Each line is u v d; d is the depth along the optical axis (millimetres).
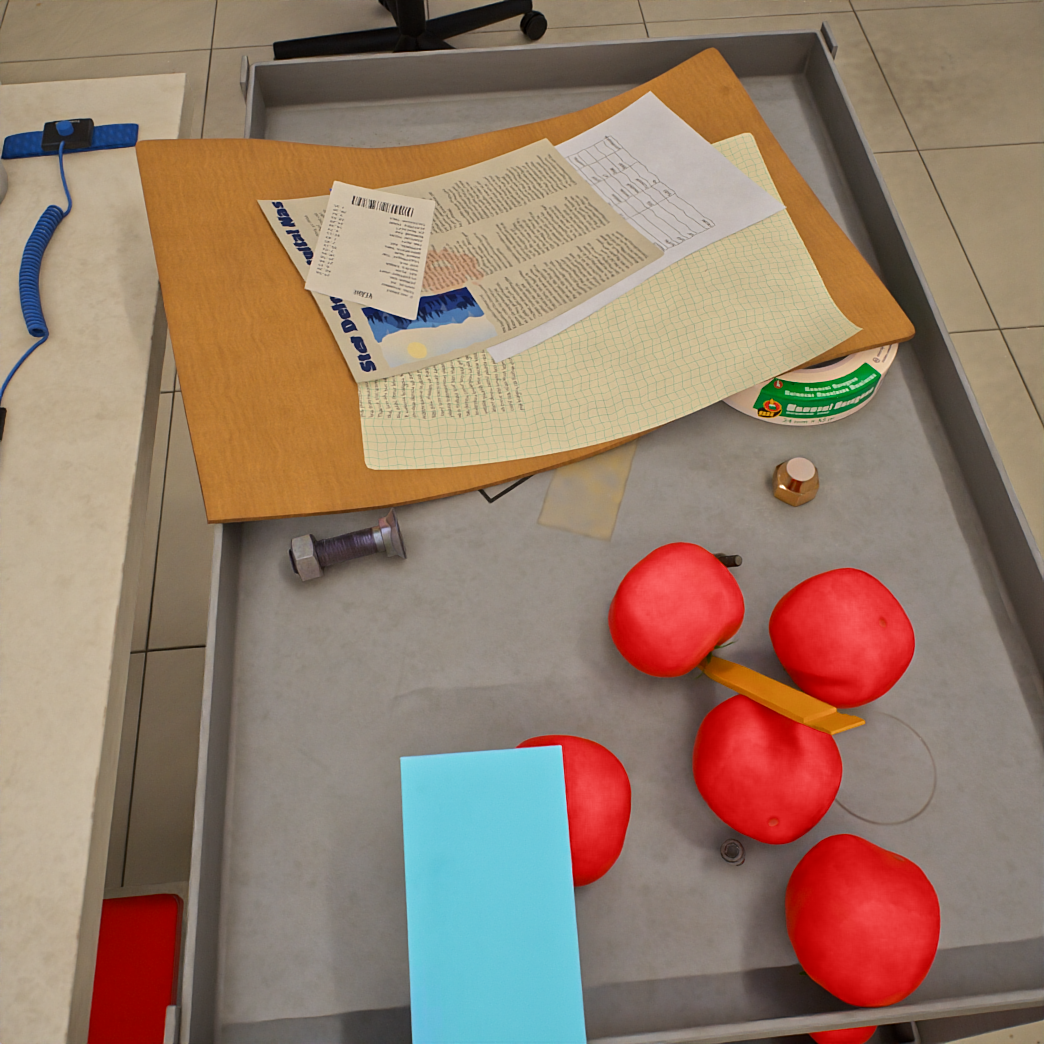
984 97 2002
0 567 538
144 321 629
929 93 2009
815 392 556
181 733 1321
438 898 368
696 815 460
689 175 661
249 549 533
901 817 459
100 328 626
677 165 668
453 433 565
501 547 534
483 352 597
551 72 719
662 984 423
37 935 442
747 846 453
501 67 712
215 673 464
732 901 440
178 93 747
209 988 413
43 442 581
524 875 371
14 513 556
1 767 481
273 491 516
